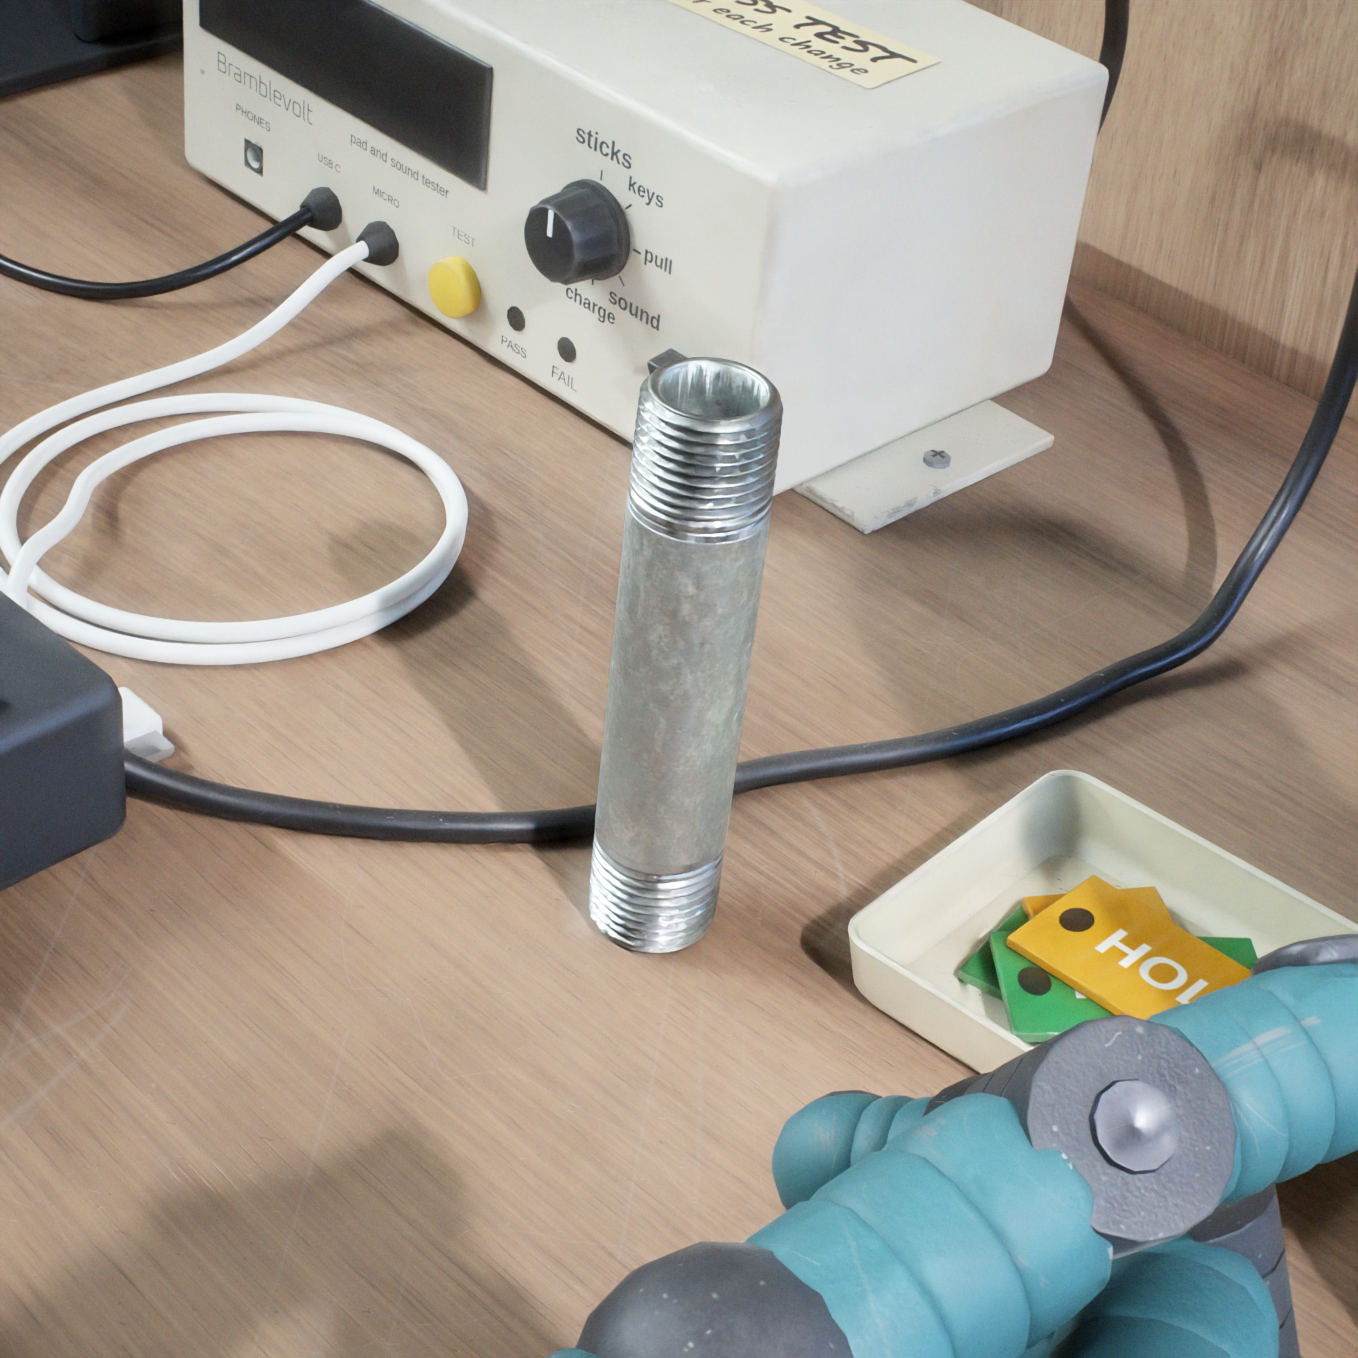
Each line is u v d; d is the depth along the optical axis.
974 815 0.477
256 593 0.510
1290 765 0.498
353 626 0.499
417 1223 0.388
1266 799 0.489
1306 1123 0.202
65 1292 0.371
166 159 0.654
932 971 0.440
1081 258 0.651
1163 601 0.539
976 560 0.544
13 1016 0.413
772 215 0.505
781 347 0.524
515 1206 0.392
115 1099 0.402
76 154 0.651
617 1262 0.386
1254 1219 0.214
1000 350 0.582
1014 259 0.568
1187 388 0.611
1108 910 0.444
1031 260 0.573
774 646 0.513
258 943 0.432
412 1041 0.418
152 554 0.517
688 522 0.389
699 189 0.516
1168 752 0.498
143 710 0.468
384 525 0.533
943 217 0.542
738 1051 0.423
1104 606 0.535
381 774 0.470
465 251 0.576
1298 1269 0.397
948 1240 0.188
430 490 0.545
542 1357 0.370
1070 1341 0.203
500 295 0.573
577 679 0.498
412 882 0.448
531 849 0.458
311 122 0.600
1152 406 0.603
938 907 0.449
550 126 0.541
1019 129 0.546
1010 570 0.543
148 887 0.440
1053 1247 0.191
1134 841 0.463
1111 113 0.629
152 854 0.447
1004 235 0.561
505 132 0.552
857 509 0.550
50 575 0.508
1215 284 0.625
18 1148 0.392
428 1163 0.397
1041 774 0.489
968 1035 0.418
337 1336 0.370
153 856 0.447
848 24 0.562
